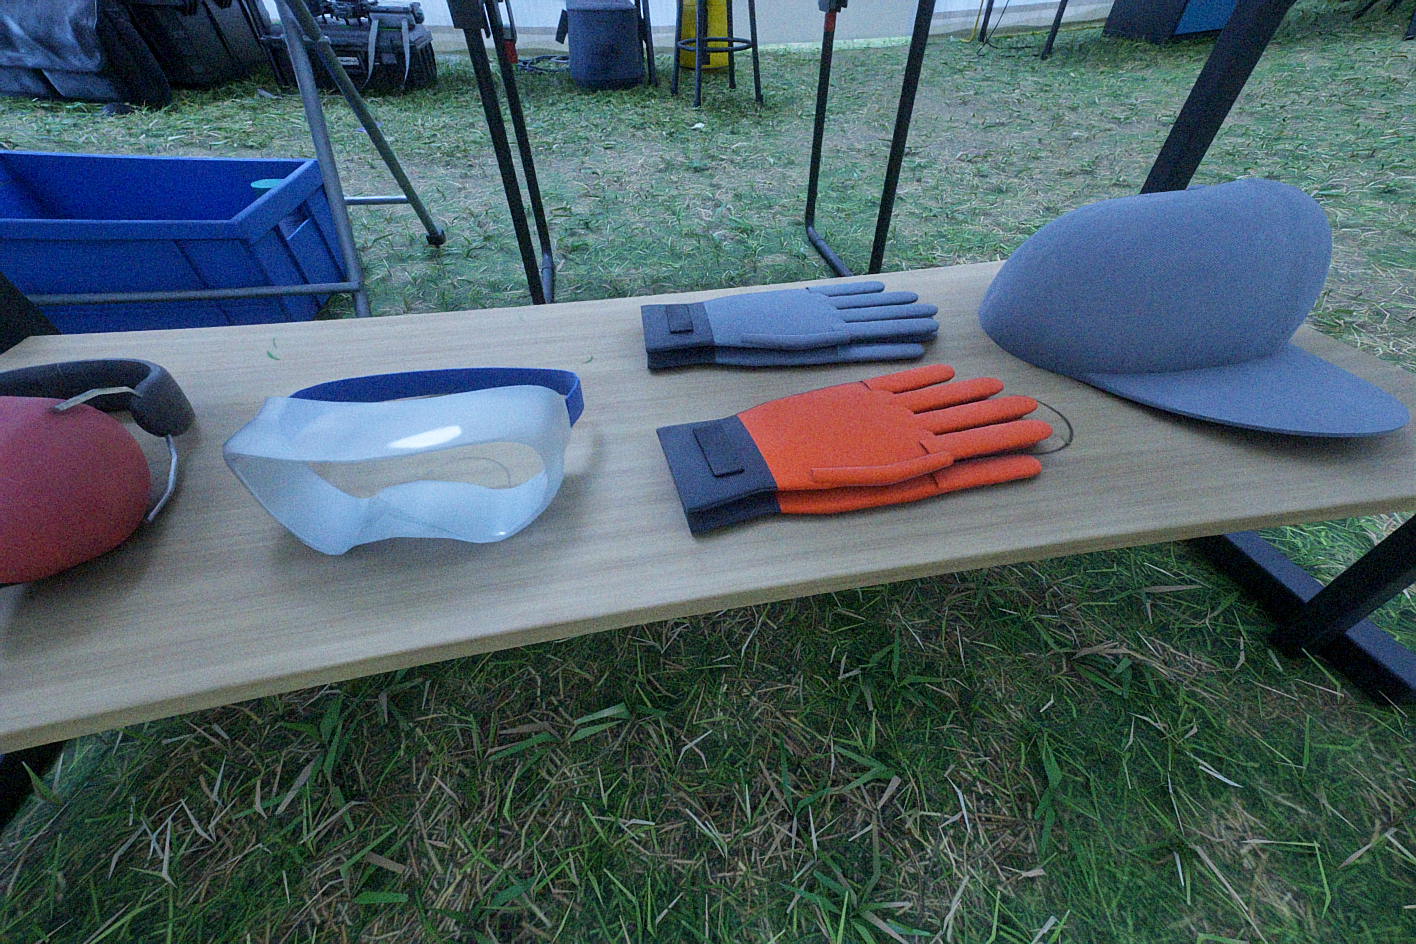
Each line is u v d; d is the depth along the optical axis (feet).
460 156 5.292
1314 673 1.626
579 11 7.109
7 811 1.414
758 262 3.677
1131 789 1.401
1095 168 4.944
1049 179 4.735
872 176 4.965
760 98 7.065
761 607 1.753
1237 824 1.361
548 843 1.313
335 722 1.473
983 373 1.439
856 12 9.931
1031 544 1.033
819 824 1.334
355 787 1.408
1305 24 9.026
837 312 1.535
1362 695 1.587
